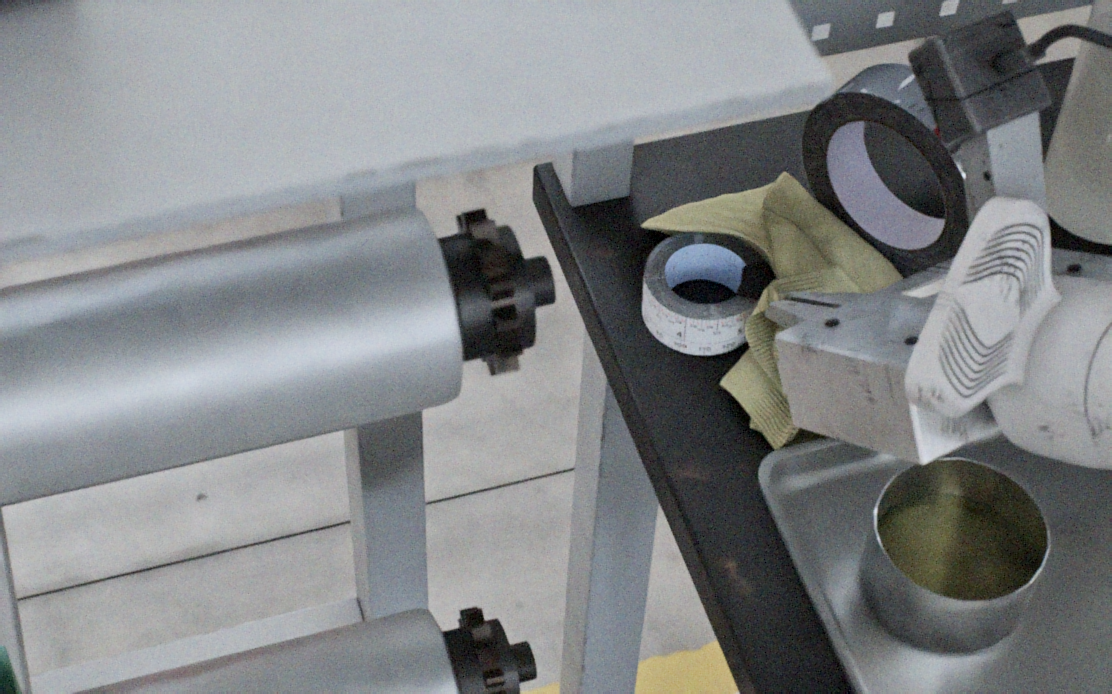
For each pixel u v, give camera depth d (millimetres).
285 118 429
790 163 1113
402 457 1186
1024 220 767
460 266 722
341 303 696
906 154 1121
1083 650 914
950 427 810
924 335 773
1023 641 916
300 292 695
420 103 433
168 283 693
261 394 694
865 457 974
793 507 960
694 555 951
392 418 1154
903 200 1097
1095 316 765
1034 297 777
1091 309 769
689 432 989
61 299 687
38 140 422
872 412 824
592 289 1048
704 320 999
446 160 424
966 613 880
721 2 458
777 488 962
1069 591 934
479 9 454
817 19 1058
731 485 969
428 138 426
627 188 1087
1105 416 748
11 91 432
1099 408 750
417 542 1260
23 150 420
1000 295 767
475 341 727
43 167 417
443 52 444
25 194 412
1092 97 1019
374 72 439
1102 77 1006
